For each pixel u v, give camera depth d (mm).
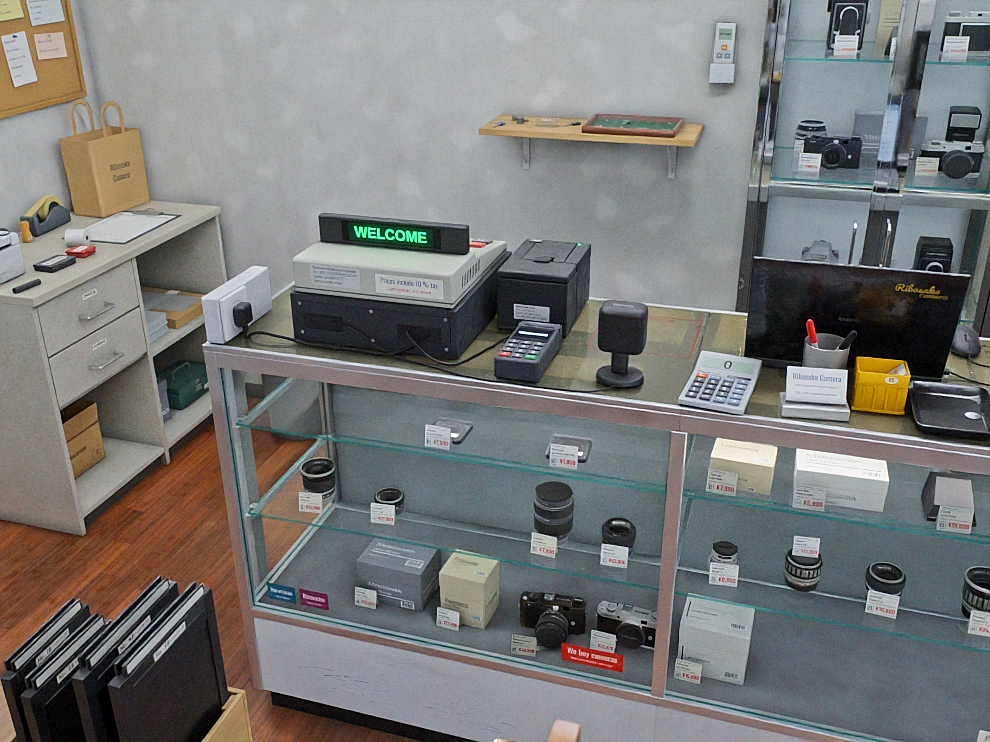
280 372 1822
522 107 2906
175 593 1022
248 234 3390
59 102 3173
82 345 2776
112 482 3018
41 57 3080
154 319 3164
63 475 2796
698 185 2839
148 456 3158
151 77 3256
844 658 1951
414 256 1796
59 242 2987
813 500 1641
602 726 1937
